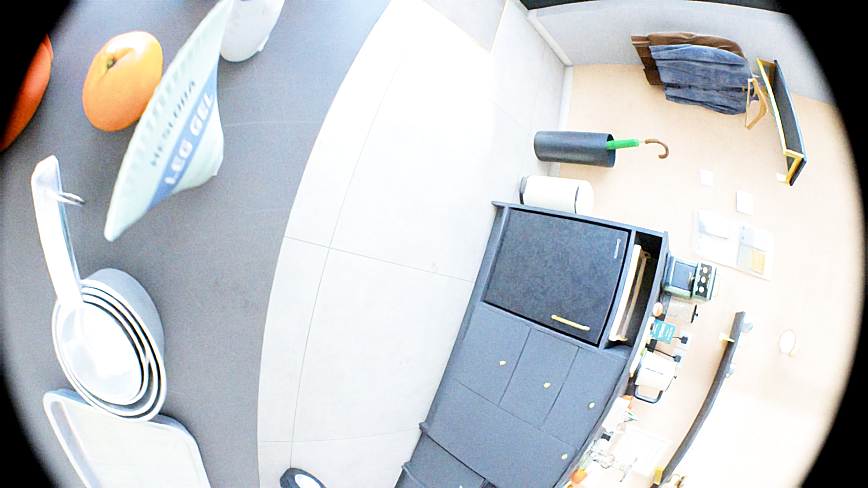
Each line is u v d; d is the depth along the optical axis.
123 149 0.090
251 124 0.147
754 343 0.627
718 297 0.880
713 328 0.870
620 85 1.429
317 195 0.969
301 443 1.103
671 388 0.975
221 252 0.154
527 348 1.204
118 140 0.085
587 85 1.632
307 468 1.142
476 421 1.285
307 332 1.048
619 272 0.979
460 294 1.515
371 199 1.102
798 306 0.405
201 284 0.148
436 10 1.026
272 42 0.135
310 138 0.175
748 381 0.592
